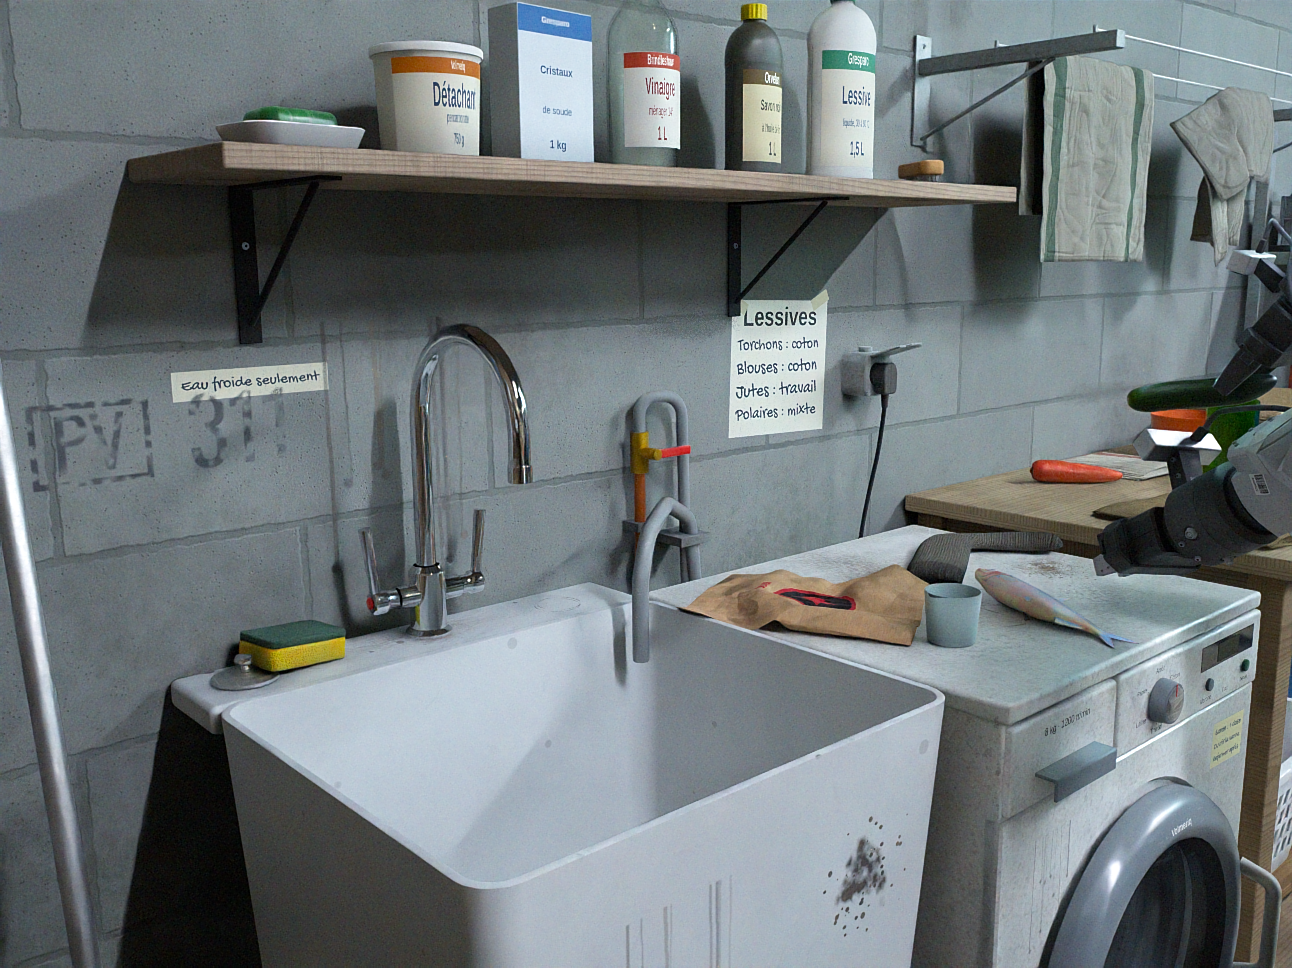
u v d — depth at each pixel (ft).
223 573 4.133
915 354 6.619
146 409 3.880
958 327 6.858
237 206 3.978
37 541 3.718
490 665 4.447
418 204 4.444
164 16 3.760
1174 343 8.690
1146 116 6.997
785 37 5.610
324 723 4.014
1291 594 5.339
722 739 4.636
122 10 3.676
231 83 3.927
